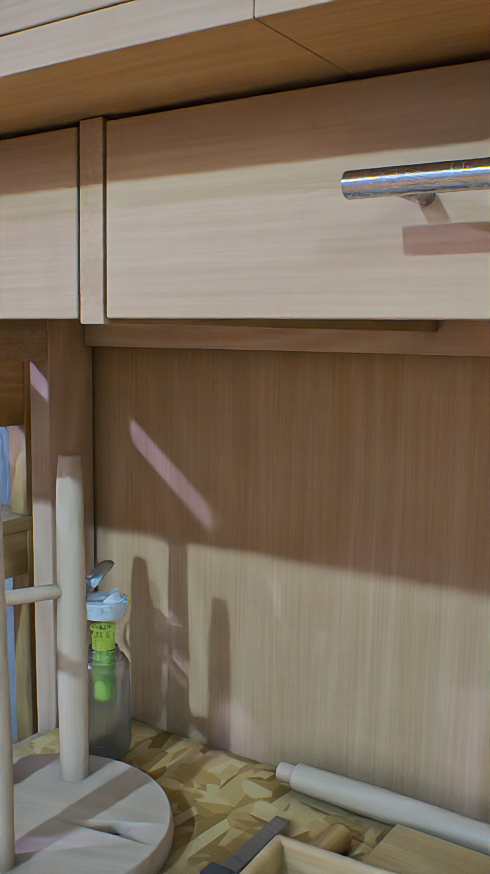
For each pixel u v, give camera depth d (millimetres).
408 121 375
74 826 928
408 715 1022
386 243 387
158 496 1203
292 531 1087
